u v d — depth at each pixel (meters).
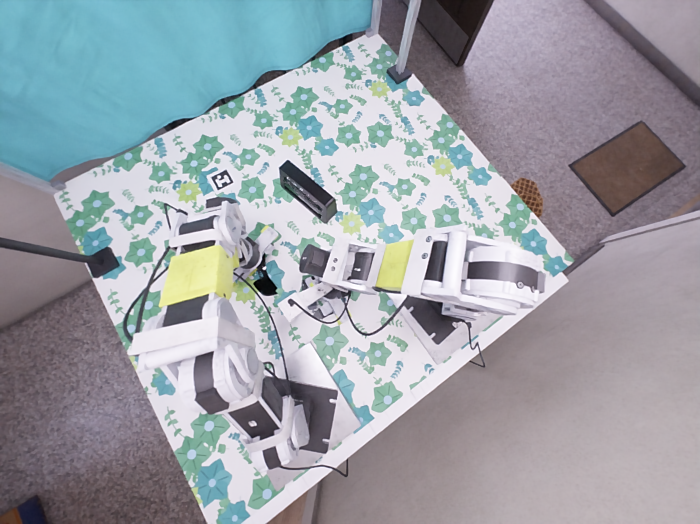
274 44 0.682
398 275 0.315
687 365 0.533
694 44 1.588
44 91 0.496
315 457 0.518
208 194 0.656
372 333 0.324
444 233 0.272
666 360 0.572
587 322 0.870
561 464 0.508
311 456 0.518
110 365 1.212
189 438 0.532
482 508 0.524
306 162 0.687
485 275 0.261
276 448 0.373
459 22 1.513
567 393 0.654
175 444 0.529
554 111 1.644
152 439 1.150
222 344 0.253
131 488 1.106
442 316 0.563
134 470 1.121
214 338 0.246
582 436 0.532
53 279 1.143
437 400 1.001
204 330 0.249
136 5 0.469
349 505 0.768
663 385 0.526
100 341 1.234
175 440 0.530
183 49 0.572
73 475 1.109
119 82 0.557
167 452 1.141
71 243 1.034
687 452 0.408
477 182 0.693
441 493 0.614
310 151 0.695
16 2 0.396
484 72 1.695
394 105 0.740
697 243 0.896
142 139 0.677
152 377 0.555
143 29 0.499
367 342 0.588
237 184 0.665
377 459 0.891
